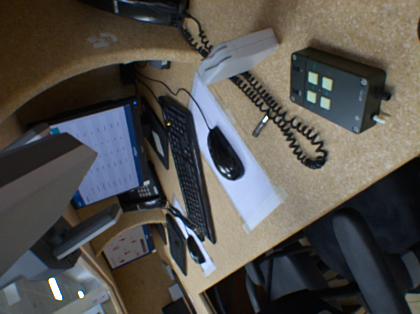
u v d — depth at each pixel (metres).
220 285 2.176
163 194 1.393
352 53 0.330
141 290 2.360
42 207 0.053
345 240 0.595
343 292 1.052
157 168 1.328
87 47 0.578
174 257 1.716
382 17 0.290
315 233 1.064
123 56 0.595
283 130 0.468
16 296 4.647
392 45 0.292
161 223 1.762
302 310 0.978
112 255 1.793
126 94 1.111
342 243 0.607
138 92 1.110
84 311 4.386
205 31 0.564
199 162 0.835
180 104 0.810
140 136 1.021
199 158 0.830
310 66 0.351
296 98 0.391
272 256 1.246
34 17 0.587
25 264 0.263
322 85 0.346
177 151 0.903
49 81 0.546
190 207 1.022
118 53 0.588
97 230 0.270
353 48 0.327
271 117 0.482
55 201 0.058
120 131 0.962
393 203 0.744
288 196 0.545
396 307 0.553
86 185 1.084
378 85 0.307
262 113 0.513
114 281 2.289
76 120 0.855
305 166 0.472
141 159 1.114
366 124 0.328
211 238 0.997
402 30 0.279
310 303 1.004
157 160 1.271
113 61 0.596
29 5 0.597
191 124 0.772
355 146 0.376
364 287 0.601
